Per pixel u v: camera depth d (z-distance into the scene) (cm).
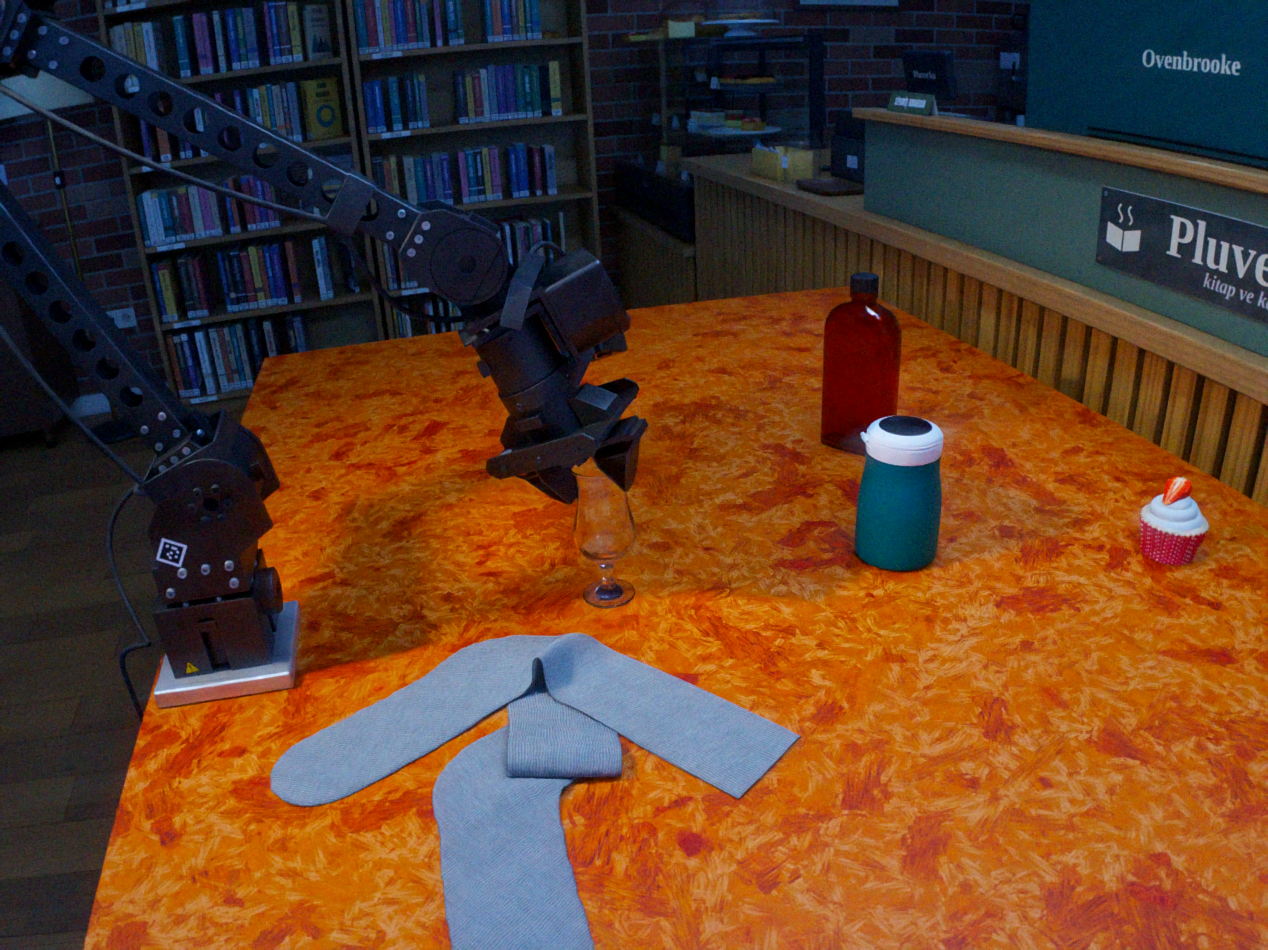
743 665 74.1
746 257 256.0
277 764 64.9
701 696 70.4
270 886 54.7
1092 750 61.8
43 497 301.1
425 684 73.3
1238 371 97.5
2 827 158.7
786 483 103.7
